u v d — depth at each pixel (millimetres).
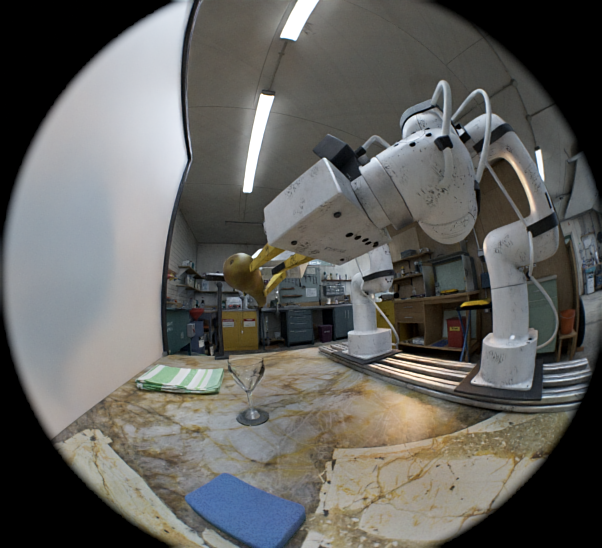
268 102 1029
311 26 374
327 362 610
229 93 899
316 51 599
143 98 187
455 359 1730
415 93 835
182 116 479
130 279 379
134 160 289
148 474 62
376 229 184
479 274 1785
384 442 172
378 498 75
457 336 1672
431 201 125
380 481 100
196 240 3931
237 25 290
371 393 339
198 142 1349
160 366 406
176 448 135
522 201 1028
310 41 510
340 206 138
